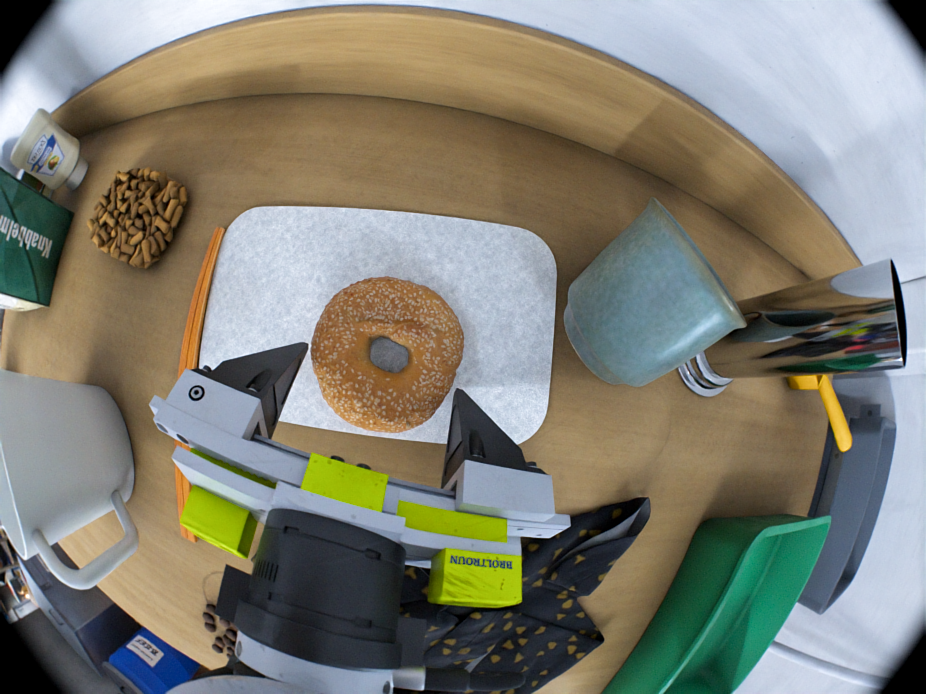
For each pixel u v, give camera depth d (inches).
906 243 4.41
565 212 9.15
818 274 10.12
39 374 5.65
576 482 8.47
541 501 5.40
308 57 6.77
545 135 9.37
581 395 8.70
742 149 6.63
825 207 7.19
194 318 7.24
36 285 4.86
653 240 5.44
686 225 9.79
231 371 5.19
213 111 8.03
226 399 4.57
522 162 9.15
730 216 10.01
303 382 7.74
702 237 9.86
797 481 9.86
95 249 6.88
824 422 10.50
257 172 8.11
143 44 4.01
